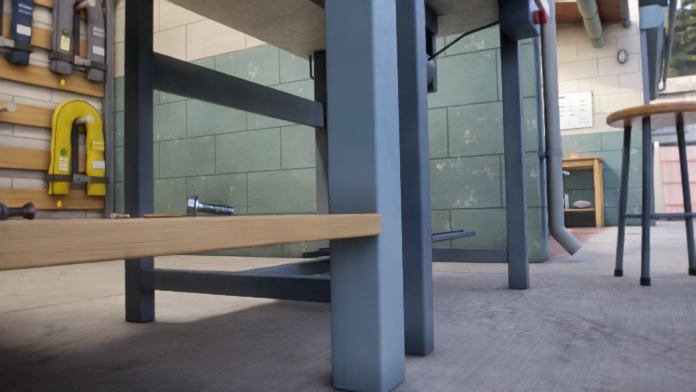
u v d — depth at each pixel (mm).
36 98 3035
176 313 1221
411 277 824
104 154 3379
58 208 3098
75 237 298
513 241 1490
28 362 809
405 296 828
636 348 818
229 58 3017
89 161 3236
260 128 2897
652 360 750
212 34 3084
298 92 2784
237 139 2972
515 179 1492
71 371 760
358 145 658
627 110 1531
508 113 1505
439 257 1592
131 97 1141
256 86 1490
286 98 1612
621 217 1690
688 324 971
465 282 1656
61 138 3070
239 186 2956
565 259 2329
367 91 654
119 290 1630
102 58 3327
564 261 2240
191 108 3147
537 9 1432
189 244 372
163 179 3244
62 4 3100
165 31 3272
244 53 2965
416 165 825
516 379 687
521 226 1480
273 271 1140
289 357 824
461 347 861
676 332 912
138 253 335
